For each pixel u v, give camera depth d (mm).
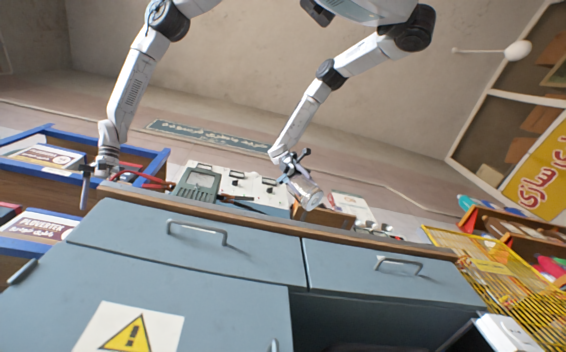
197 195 689
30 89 2403
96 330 324
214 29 3352
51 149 1069
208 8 695
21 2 2611
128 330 337
